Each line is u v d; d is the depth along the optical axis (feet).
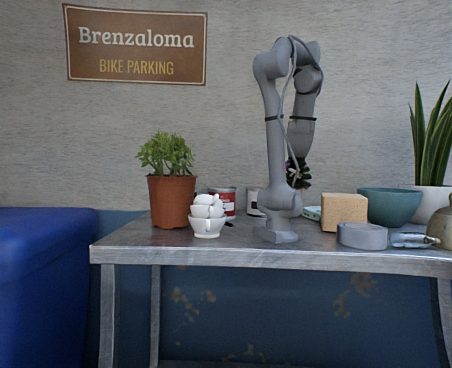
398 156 3.843
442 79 3.771
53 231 2.625
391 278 3.947
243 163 3.916
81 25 3.860
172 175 2.800
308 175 3.151
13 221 2.602
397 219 2.880
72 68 3.899
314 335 4.033
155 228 2.726
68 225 2.887
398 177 3.861
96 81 3.899
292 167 3.175
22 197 4.047
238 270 4.012
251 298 4.030
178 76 3.858
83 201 4.023
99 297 4.101
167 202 2.630
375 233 2.150
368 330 4.002
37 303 2.571
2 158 4.020
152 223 2.776
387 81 3.788
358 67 3.789
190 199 2.757
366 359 4.027
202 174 3.944
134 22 3.834
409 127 3.816
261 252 2.117
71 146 3.980
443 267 2.080
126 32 3.845
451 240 2.260
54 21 3.882
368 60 3.780
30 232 2.387
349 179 3.883
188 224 2.796
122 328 4.119
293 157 2.293
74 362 3.471
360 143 3.848
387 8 3.738
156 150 2.530
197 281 4.041
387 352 4.011
